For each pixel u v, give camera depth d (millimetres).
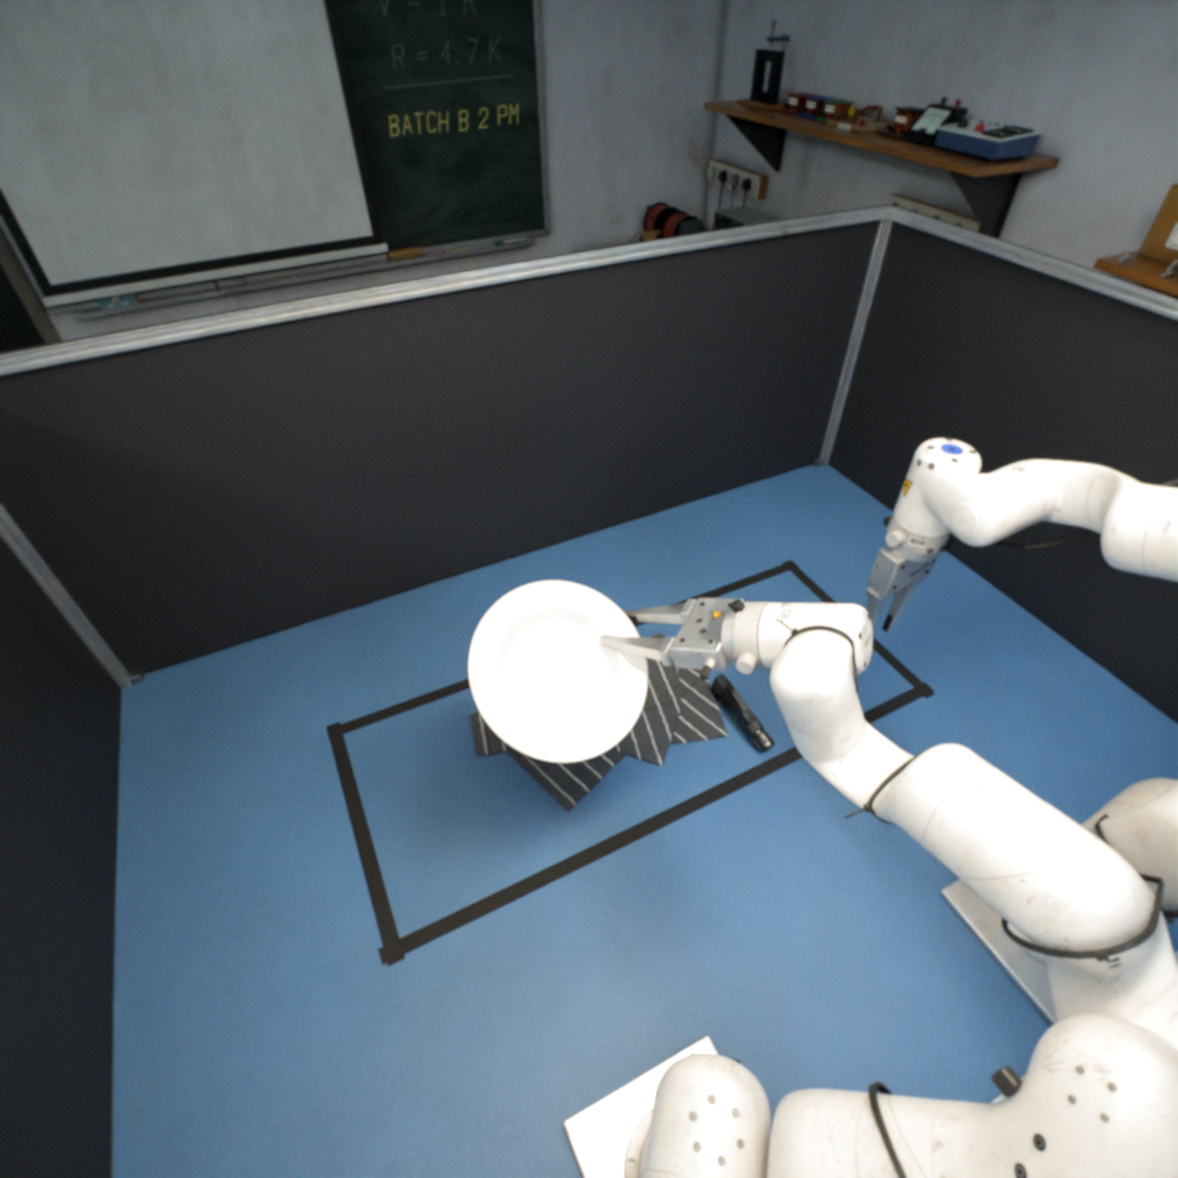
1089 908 406
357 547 1285
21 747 842
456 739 1137
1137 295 984
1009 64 1675
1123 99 1484
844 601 1373
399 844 1001
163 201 2020
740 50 2488
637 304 1227
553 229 2736
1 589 922
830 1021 826
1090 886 411
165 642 1225
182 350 945
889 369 1473
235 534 1156
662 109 2624
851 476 1686
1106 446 1112
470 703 1193
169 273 2142
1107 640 1214
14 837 765
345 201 2236
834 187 2303
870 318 1476
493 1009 840
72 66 1750
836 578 1425
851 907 927
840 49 2104
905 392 1454
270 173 2096
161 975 868
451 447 1241
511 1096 773
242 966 877
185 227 2085
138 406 964
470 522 1370
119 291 2104
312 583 1290
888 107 2021
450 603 1380
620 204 2792
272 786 1074
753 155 2605
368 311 1026
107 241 2019
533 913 926
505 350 1168
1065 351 1123
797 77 2292
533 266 1077
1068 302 1094
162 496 1059
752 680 1225
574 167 2618
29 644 949
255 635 1306
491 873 968
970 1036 811
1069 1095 353
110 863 964
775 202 2580
